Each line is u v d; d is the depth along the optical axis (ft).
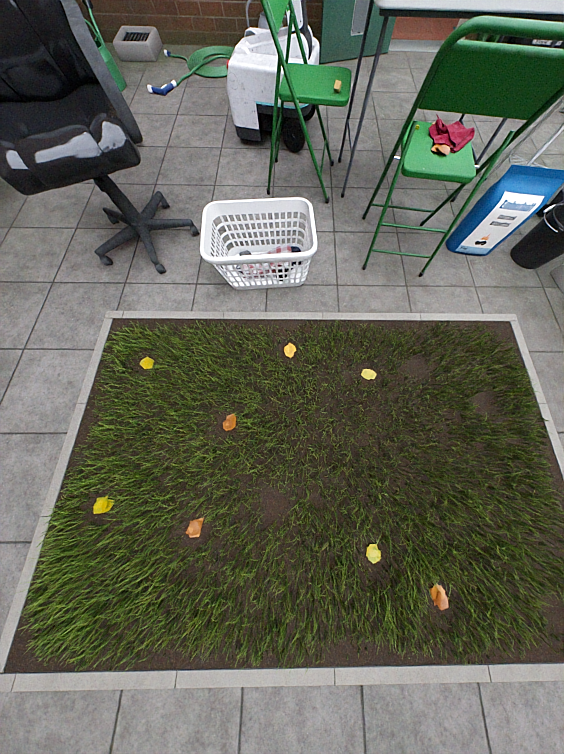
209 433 3.045
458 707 2.256
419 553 2.568
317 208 4.473
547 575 2.603
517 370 3.162
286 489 2.843
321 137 5.216
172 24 6.179
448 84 1.958
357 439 3.053
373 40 6.191
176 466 2.907
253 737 2.166
